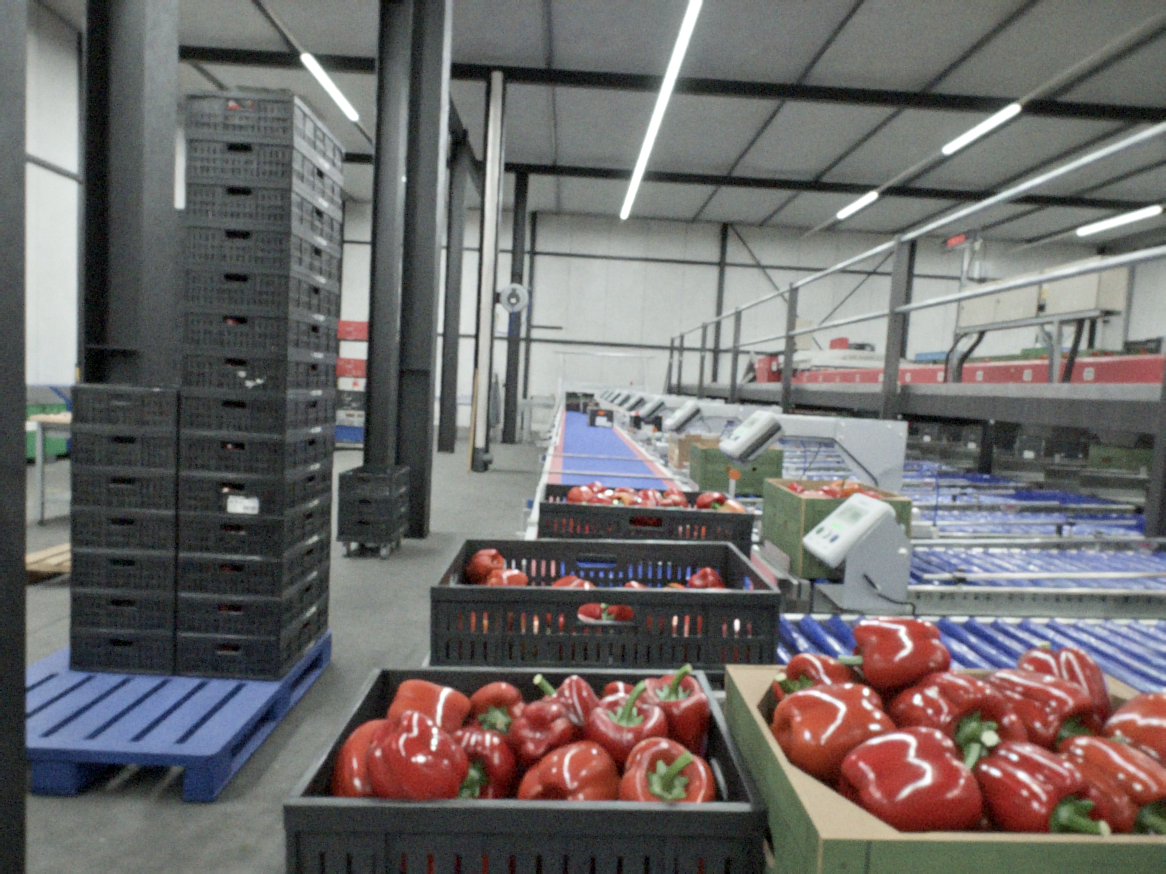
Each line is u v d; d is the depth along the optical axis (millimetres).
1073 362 5479
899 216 18691
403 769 617
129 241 3568
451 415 13434
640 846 625
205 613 2879
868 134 13012
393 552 5770
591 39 10047
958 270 20783
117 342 3603
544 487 2335
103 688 2757
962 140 12000
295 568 3021
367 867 624
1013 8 8667
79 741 2368
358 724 801
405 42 8206
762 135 13112
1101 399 2945
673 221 20587
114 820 2234
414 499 6397
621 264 20660
